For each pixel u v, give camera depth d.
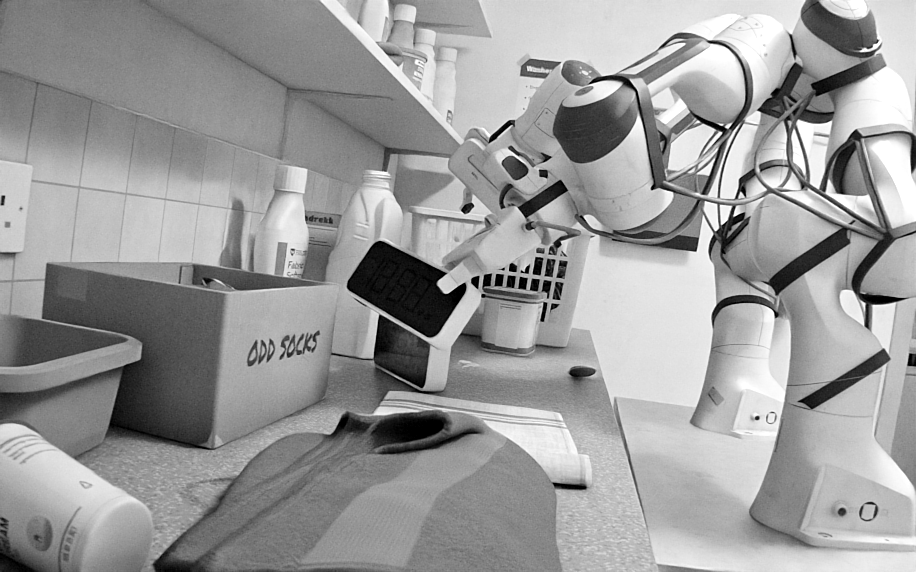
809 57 0.988
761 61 0.964
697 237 2.165
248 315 0.657
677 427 1.373
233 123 1.190
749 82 0.948
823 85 0.986
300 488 0.435
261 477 0.487
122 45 0.850
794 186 1.349
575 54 2.254
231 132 1.188
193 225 1.092
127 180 0.900
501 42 2.282
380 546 0.333
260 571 0.308
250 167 1.263
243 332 0.652
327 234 1.291
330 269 1.220
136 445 0.597
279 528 0.371
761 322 1.356
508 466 0.534
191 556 0.348
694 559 0.720
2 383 0.416
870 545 0.773
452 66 2.087
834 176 0.915
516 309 1.469
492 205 1.267
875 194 0.807
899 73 2.124
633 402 1.585
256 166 1.287
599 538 0.538
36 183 0.725
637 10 2.227
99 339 0.603
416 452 0.522
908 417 2.354
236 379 0.649
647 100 0.858
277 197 1.193
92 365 0.504
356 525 0.357
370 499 0.394
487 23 2.077
